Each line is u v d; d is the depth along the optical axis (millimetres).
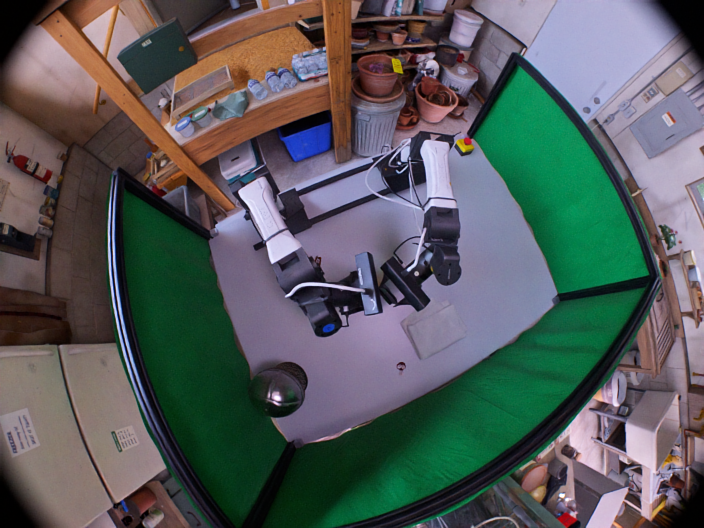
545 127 606
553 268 876
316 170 1890
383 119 1445
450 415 585
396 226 929
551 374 470
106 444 461
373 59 1195
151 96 1274
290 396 591
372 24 1364
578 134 482
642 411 852
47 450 227
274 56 1167
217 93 1093
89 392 513
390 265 481
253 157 1538
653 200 832
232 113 1047
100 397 559
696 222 525
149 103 1323
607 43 569
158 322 452
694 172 452
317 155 1921
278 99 1088
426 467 413
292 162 1907
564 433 694
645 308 318
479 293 880
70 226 1008
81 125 954
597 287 623
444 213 494
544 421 301
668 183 661
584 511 591
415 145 555
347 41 833
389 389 811
